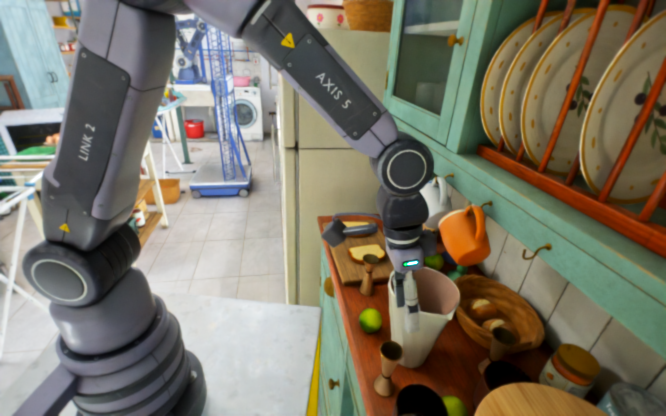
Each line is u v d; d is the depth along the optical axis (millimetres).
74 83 274
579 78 423
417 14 921
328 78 271
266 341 709
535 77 445
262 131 5318
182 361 519
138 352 432
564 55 447
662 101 392
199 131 5160
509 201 491
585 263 369
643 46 346
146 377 443
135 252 434
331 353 1155
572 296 666
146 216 2562
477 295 851
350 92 277
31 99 3160
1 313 1858
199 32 2694
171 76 3709
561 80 469
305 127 1168
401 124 902
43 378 608
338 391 1028
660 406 482
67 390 402
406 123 873
